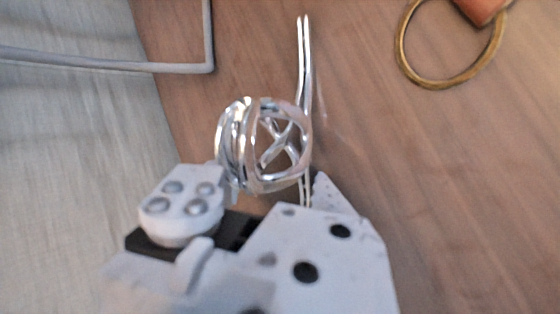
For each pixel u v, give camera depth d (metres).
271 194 0.168
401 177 0.116
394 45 0.112
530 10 0.086
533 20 0.086
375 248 0.064
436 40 0.103
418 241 0.114
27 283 0.152
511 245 0.094
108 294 0.054
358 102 0.125
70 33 0.233
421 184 0.111
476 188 0.099
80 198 0.186
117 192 0.203
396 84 0.113
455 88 0.100
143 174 0.223
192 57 0.209
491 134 0.095
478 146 0.097
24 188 0.168
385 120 0.118
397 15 0.111
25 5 0.217
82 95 0.217
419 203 0.112
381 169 0.121
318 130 0.141
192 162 0.224
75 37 0.234
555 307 0.089
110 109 0.228
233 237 0.069
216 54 0.189
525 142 0.089
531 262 0.092
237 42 0.174
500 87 0.092
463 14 0.097
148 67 0.184
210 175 0.085
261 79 0.164
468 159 0.100
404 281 0.119
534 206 0.090
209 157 0.207
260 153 0.170
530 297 0.093
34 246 0.160
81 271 0.169
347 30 0.125
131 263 0.060
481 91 0.095
